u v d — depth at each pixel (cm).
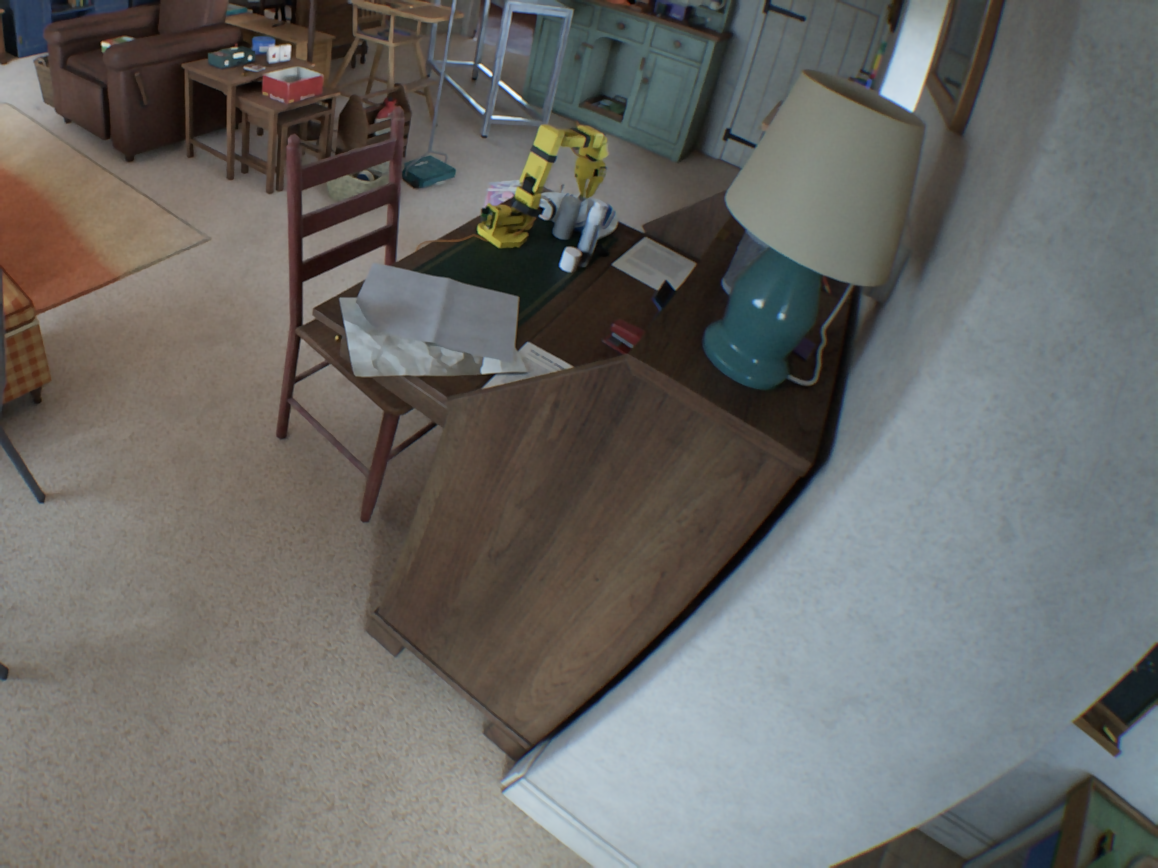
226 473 177.9
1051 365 27.4
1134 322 19.6
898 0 181.1
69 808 103.4
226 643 136.4
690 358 67.1
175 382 207.3
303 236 153.1
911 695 40.4
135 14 374.8
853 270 47.9
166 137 343.1
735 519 62.7
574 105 422.9
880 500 42.8
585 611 85.9
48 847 96.2
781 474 56.8
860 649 45.9
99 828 100.6
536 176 129.8
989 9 40.7
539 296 120.5
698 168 375.3
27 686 124.4
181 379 208.5
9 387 181.8
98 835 99.4
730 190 60.7
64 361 213.3
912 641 40.6
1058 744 40.1
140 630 138.1
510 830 99.3
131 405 198.1
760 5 330.8
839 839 47.7
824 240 48.8
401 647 131.2
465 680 116.8
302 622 141.2
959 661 35.6
